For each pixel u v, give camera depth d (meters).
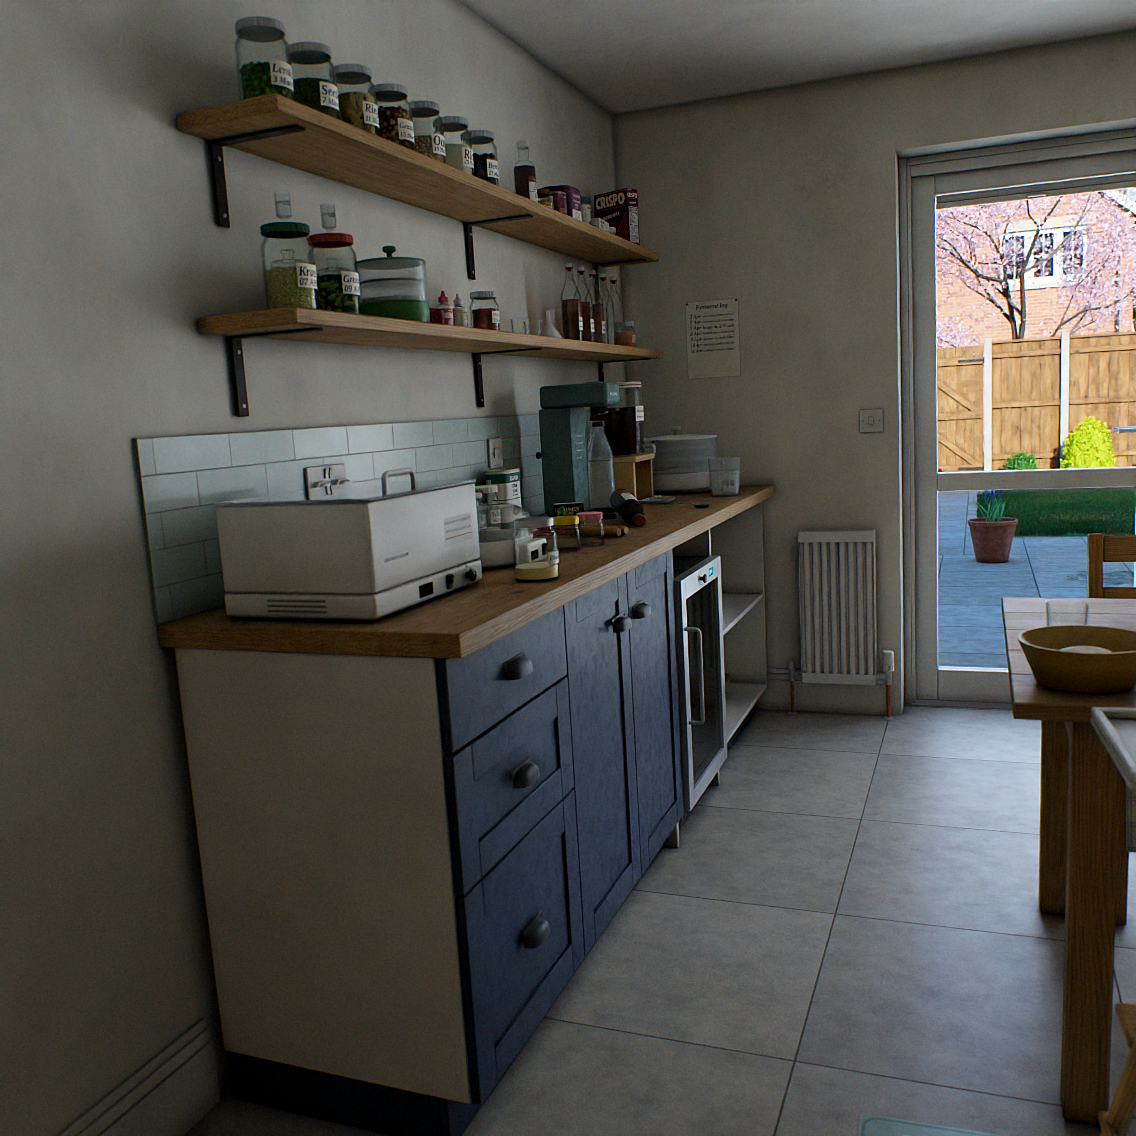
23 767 1.549
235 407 1.995
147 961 1.782
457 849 1.654
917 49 3.461
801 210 3.851
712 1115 1.813
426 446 2.672
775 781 3.399
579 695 2.146
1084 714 1.594
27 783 1.555
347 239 2.079
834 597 3.949
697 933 2.448
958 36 3.353
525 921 1.906
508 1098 1.891
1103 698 1.622
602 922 2.281
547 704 1.986
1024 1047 1.946
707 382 4.086
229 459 1.967
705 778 3.078
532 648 1.919
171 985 1.835
